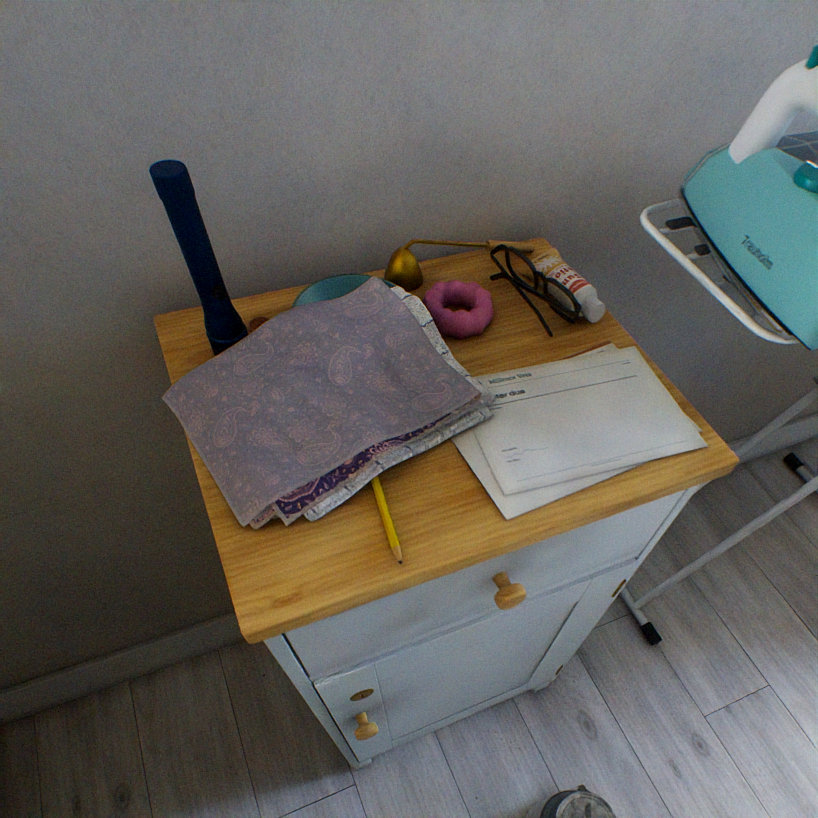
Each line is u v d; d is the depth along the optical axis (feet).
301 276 1.933
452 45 1.554
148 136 1.448
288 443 1.455
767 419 4.591
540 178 1.994
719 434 4.450
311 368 1.539
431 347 1.632
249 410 1.487
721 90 1.997
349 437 1.451
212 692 3.741
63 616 2.959
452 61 1.586
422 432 1.509
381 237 1.934
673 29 1.758
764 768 3.700
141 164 1.491
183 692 3.729
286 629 1.316
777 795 3.618
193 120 1.458
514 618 2.131
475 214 2.007
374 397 1.538
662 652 4.079
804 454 5.167
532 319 1.878
